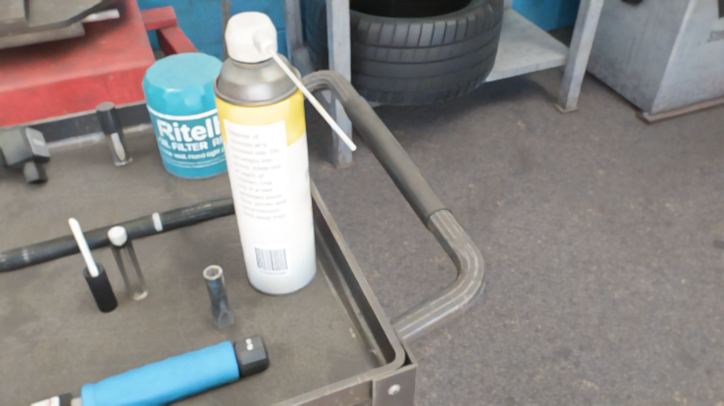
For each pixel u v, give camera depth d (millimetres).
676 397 1384
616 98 2351
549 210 1865
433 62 1838
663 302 1591
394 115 2275
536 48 2239
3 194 685
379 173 2010
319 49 1962
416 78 1870
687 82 2173
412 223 1825
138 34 1443
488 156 2076
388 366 471
